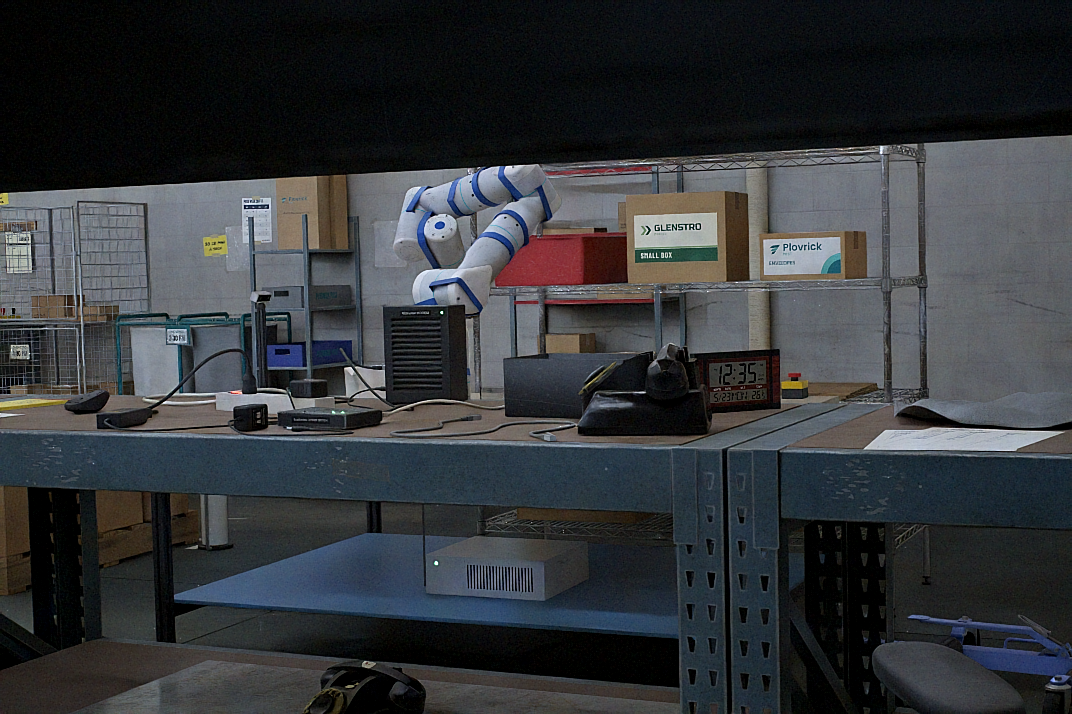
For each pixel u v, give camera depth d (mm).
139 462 2941
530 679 3466
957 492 2341
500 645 5083
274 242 10247
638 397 2688
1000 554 6398
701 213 5641
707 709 2519
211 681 3515
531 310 9541
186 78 382
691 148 343
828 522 3220
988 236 8440
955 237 8510
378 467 2736
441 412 3216
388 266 9919
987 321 8469
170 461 2912
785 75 323
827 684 2843
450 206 4623
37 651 3822
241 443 2847
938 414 2711
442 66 354
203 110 381
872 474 2390
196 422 3138
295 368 9519
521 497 2629
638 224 5731
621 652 4951
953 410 2797
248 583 4977
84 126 395
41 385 10404
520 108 347
